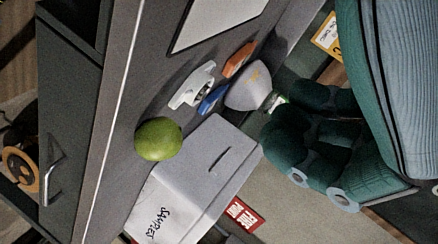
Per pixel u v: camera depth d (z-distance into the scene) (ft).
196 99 1.849
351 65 0.259
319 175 0.444
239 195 4.439
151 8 0.981
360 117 0.576
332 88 0.597
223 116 3.700
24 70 3.670
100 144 1.466
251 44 2.324
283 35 2.839
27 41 3.436
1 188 3.071
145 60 1.176
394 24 0.219
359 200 0.401
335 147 0.509
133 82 1.215
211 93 2.424
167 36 1.195
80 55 1.382
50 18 1.372
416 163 0.292
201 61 1.738
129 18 0.983
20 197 3.078
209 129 2.957
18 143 6.256
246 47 2.290
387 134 0.288
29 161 5.484
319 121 0.581
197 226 2.529
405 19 0.216
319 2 2.556
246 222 4.631
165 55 1.293
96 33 1.388
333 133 0.552
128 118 1.414
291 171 0.472
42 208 2.696
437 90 0.244
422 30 0.219
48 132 1.920
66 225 2.614
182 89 1.714
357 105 0.560
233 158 2.836
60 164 1.941
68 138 1.832
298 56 2.973
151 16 1.010
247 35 2.212
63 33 1.379
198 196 2.462
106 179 1.743
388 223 3.292
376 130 0.297
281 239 4.451
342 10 0.237
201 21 1.328
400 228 3.277
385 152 0.311
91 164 1.614
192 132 2.863
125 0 0.955
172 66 1.435
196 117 2.628
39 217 2.860
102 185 1.757
